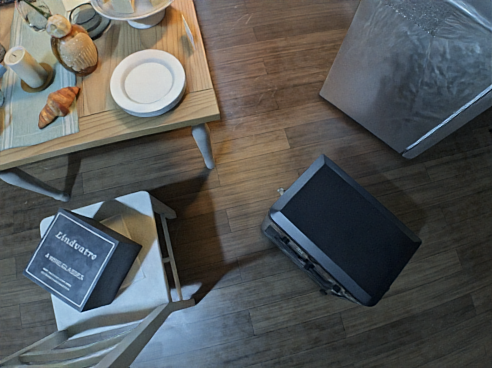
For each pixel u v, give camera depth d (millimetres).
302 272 1403
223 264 1407
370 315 1350
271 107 1654
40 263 766
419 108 1218
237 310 1349
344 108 1579
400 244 977
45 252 775
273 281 1389
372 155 1583
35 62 761
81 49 736
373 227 993
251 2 1878
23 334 1282
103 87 818
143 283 947
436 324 1337
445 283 1394
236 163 1554
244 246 1433
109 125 784
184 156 1560
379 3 972
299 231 985
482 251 1441
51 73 821
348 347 1308
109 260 777
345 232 986
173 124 796
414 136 1369
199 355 1289
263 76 1711
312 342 1313
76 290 749
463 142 1621
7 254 1390
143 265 963
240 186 1519
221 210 1481
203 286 1376
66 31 689
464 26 822
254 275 1395
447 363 1282
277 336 1319
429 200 1517
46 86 817
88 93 812
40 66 788
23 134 772
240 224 1463
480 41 819
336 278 956
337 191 1026
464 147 1612
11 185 1494
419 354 1297
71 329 897
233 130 1609
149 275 955
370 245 975
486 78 897
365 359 1292
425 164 1575
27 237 1418
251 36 1794
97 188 1501
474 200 1521
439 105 1129
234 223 1463
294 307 1357
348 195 1023
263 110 1647
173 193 1501
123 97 763
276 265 1410
